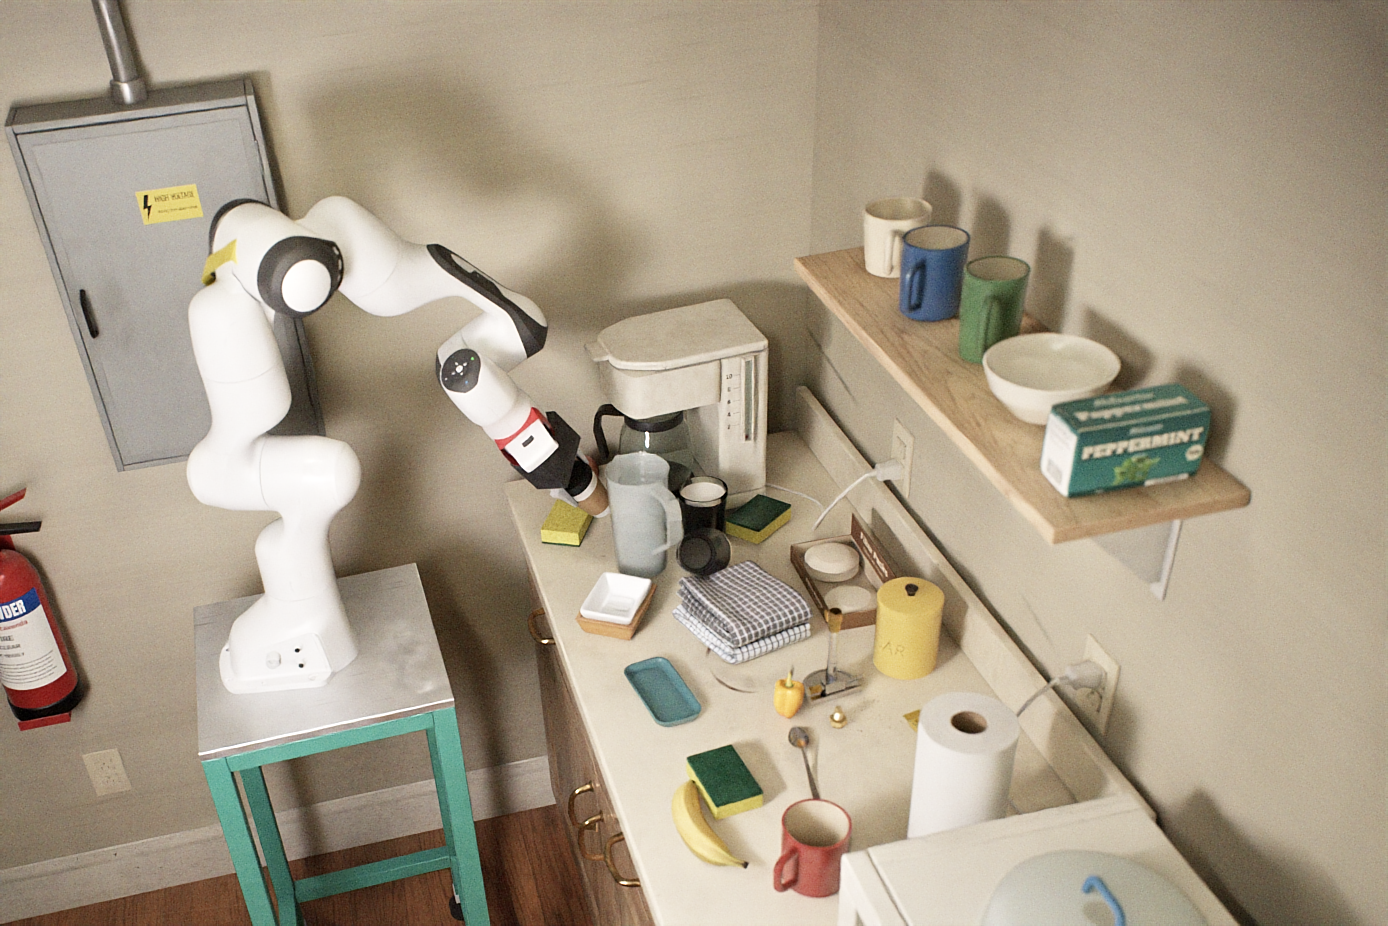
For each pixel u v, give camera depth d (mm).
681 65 2251
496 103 2224
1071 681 1734
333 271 1764
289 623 2089
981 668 2008
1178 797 1632
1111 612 1696
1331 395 1262
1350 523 1269
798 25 2255
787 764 1899
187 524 2546
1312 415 1291
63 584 2566
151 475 2474
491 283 1996
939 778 1604
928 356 1683
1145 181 1473
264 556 2033
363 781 3000
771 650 2082
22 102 2086
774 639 2079
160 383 2275
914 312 1755
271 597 2083
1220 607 1480
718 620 2072
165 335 2231
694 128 2315
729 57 2260
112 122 2064
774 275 2500
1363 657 1286
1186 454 1400
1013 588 1939
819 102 2315
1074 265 1635
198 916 2961
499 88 2212
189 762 2869
